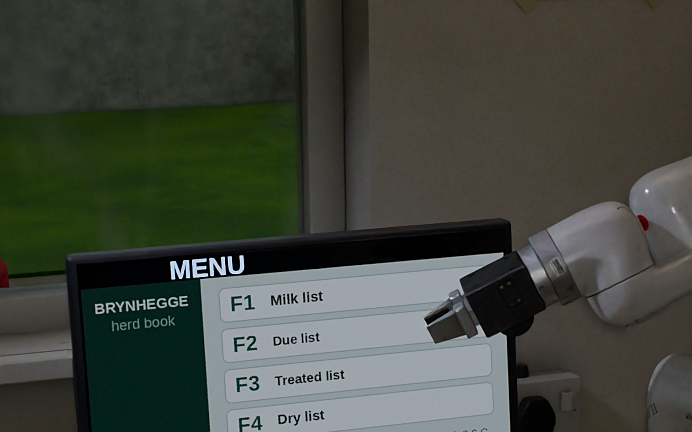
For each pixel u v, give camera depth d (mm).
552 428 1985
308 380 1708
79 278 1637
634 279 1519
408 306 1724
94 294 1642
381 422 1734
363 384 1724
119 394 1662
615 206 1533
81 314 1642
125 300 1651
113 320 1650
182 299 1665
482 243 1736
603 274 1524
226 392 1689
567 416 2015
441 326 1553
